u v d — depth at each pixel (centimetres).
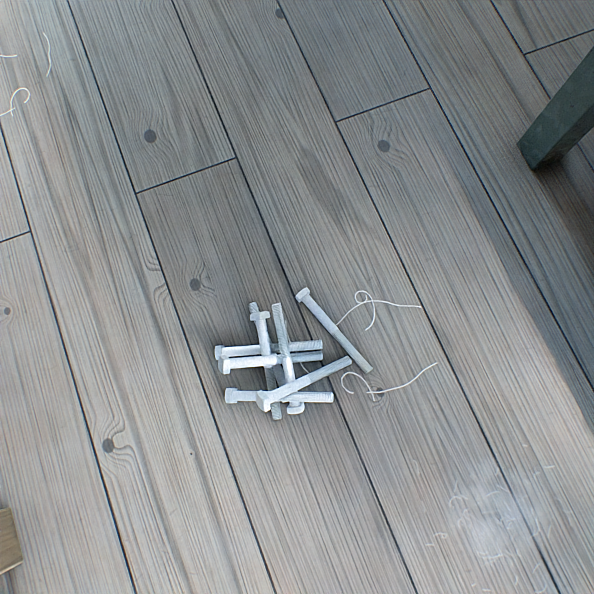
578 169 71.1
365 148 72.4
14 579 59.5
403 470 61.8
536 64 75.3
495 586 58.5
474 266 67.9
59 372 65.4
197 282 68.0
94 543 60.3
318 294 67.3
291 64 76.0
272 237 69.4
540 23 77.0
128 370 65.3
